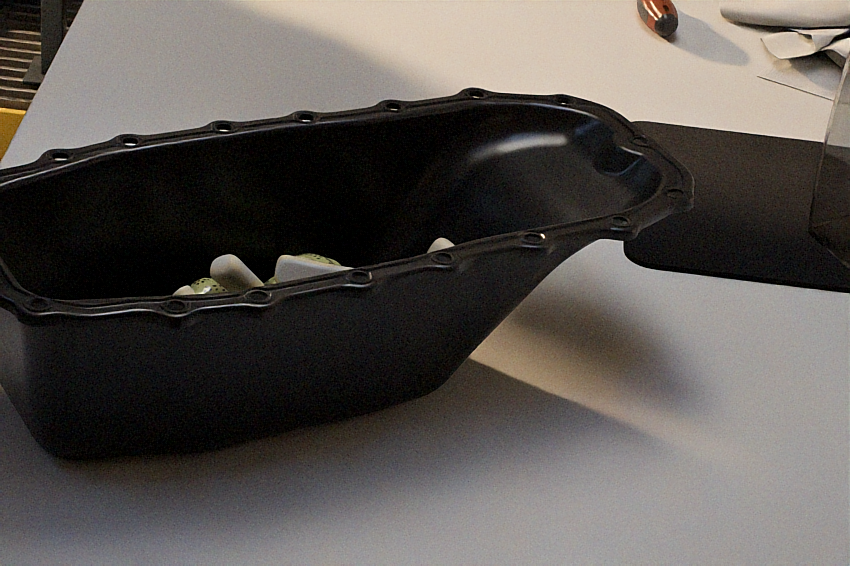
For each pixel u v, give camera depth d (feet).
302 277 3.798
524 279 3.757
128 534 3.446
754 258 4.418
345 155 3.985
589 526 3.593
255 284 3.753
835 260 4.447
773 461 3.817
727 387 4.010
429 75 5.039
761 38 5.362
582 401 3.916
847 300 4.336
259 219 3.966
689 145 4.835
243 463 3.642
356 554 3.462
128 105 4.739
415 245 4.078
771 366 4.090
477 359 4.000
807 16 5.402
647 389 3.974
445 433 3.781
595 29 5.369
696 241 4.454
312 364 3.602
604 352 4.069
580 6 5.483
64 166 3.695
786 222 4.568
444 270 3.537
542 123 4.111
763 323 4.224
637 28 5.401
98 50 4.960
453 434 3.781
